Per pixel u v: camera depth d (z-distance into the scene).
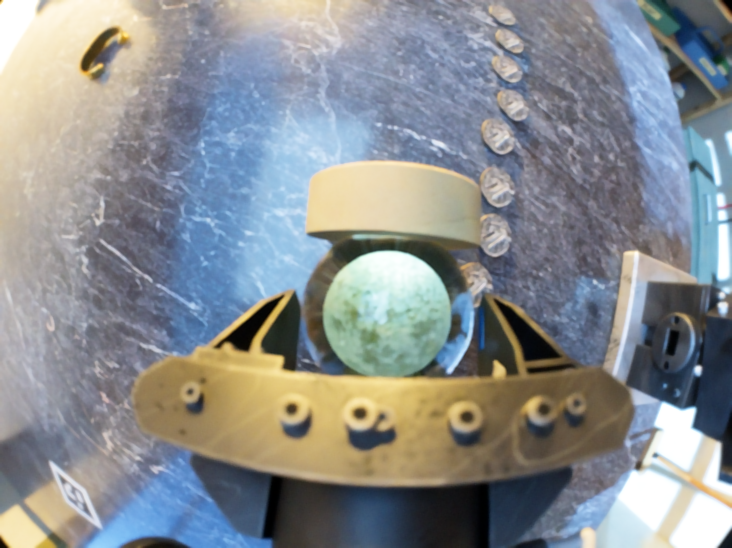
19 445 0.194
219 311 0.186
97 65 0.186
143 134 0.186
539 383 0.052
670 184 0.181
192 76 0.185
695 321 0.108
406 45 0.183
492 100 0.183
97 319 0.188
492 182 0.180
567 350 0.184
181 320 0.186
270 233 0.185
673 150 0.180
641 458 0.842
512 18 0.178
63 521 0.195
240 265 0.186
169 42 0.185
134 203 0.186
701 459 0.485
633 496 0.795
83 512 0.192
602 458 0.184
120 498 0.190
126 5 0.185
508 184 0.180
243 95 0.185
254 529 0.056
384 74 0.183
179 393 0.054
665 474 0.664
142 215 0.186
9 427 0.194
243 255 0.186
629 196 0.182
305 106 0.184
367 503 0.050
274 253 0.185
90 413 0.189
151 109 0.186
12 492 0.260
